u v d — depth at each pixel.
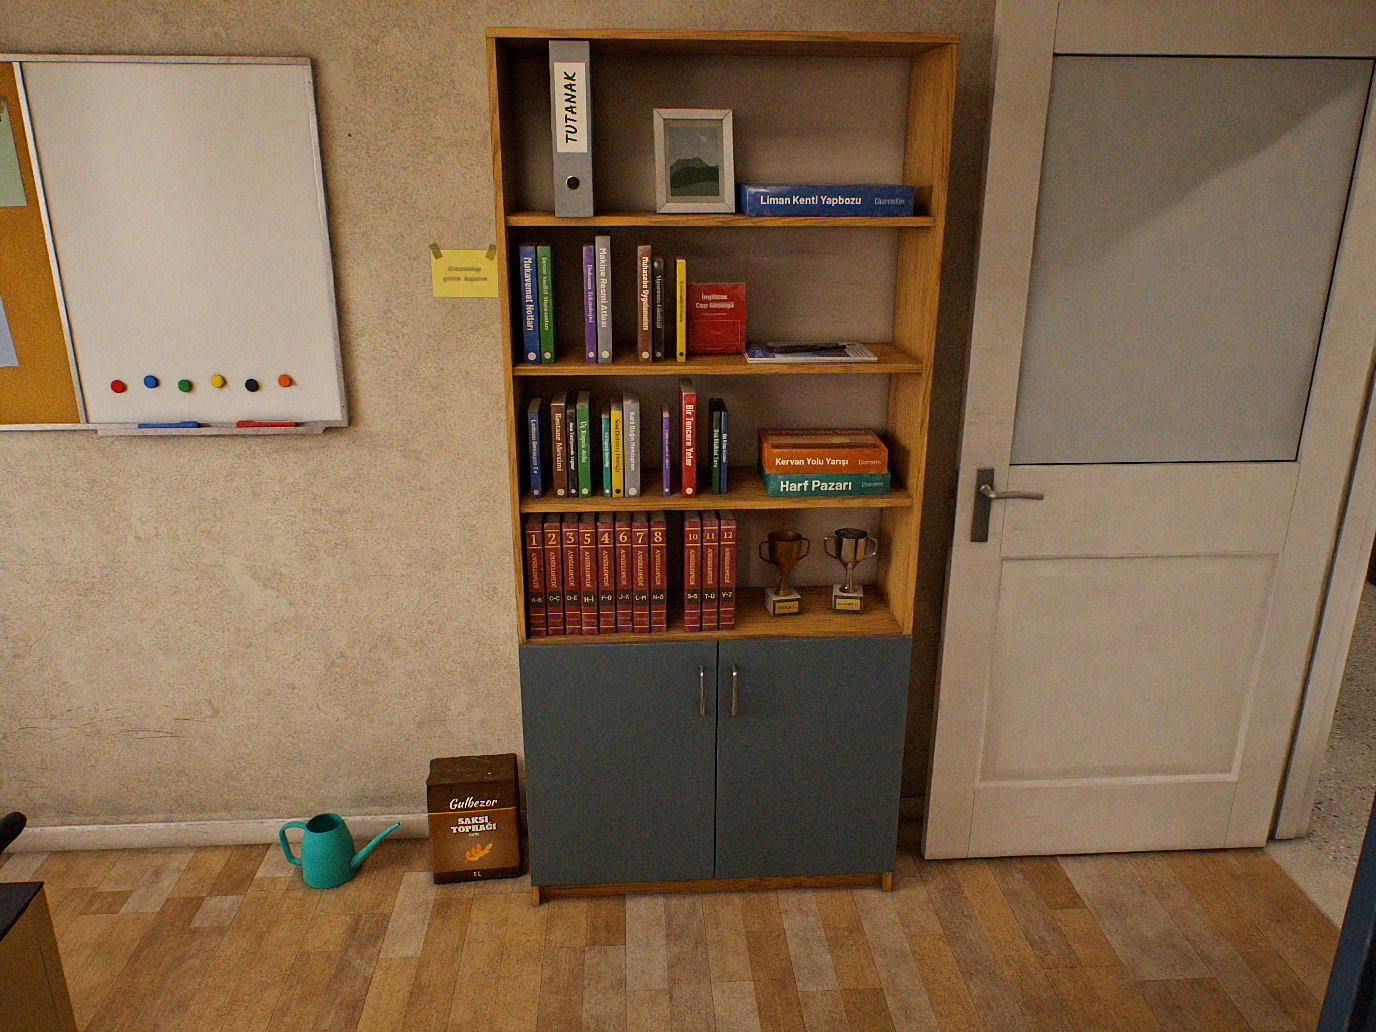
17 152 2.201
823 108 2.274
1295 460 2.440
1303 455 2.419
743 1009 2.244
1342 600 2.588
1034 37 2.089
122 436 2.422
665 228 2.334
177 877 2.649
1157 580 2.502
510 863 2.633
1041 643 2.537
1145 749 2.655
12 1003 1.246
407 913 2.526
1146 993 2.293
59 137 2.197
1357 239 2.264
